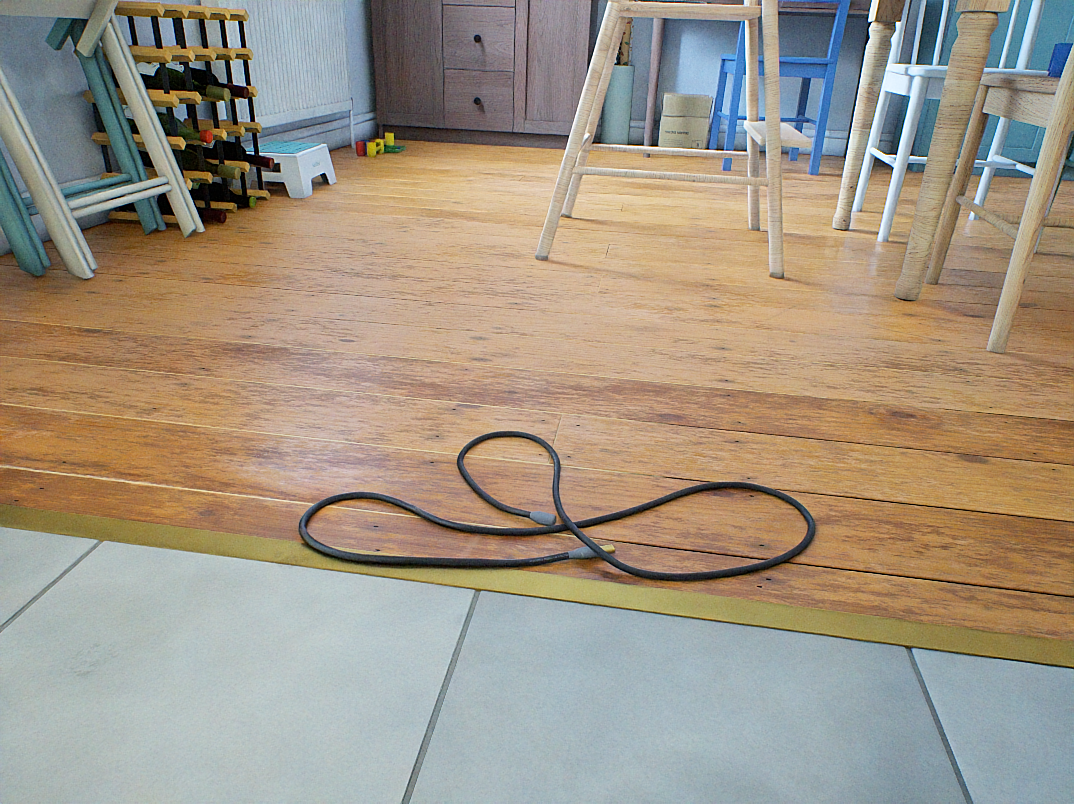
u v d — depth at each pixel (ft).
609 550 2.548
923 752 1.893
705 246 6.572
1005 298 4.359
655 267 5.895
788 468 3.147
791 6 10.393
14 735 1.839
